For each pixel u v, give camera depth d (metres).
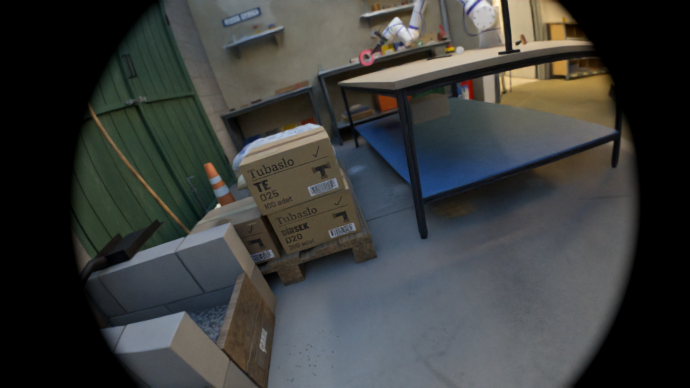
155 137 1.589
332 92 3.290
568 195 1.139
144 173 1.446
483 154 1.263
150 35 1.747
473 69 0.851
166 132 1.781
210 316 0.877
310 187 0.972
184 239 0.868
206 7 2.598
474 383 0.602
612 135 1.099
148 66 1.687
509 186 1.352
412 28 1.979
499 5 4.280
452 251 1.050
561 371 0.543
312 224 1.043
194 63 2.454
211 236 0.815
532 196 1.217
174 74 2.068
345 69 2.680
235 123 3.263
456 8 2.780
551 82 3.389
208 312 0.896
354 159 2.460
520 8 3.505
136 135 1.442
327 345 0.821
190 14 2.558
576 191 1.145
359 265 1.126
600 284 0.704
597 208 0.999
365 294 0.974
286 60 3.031
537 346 0.627
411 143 0.951
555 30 3.126
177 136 1.918
